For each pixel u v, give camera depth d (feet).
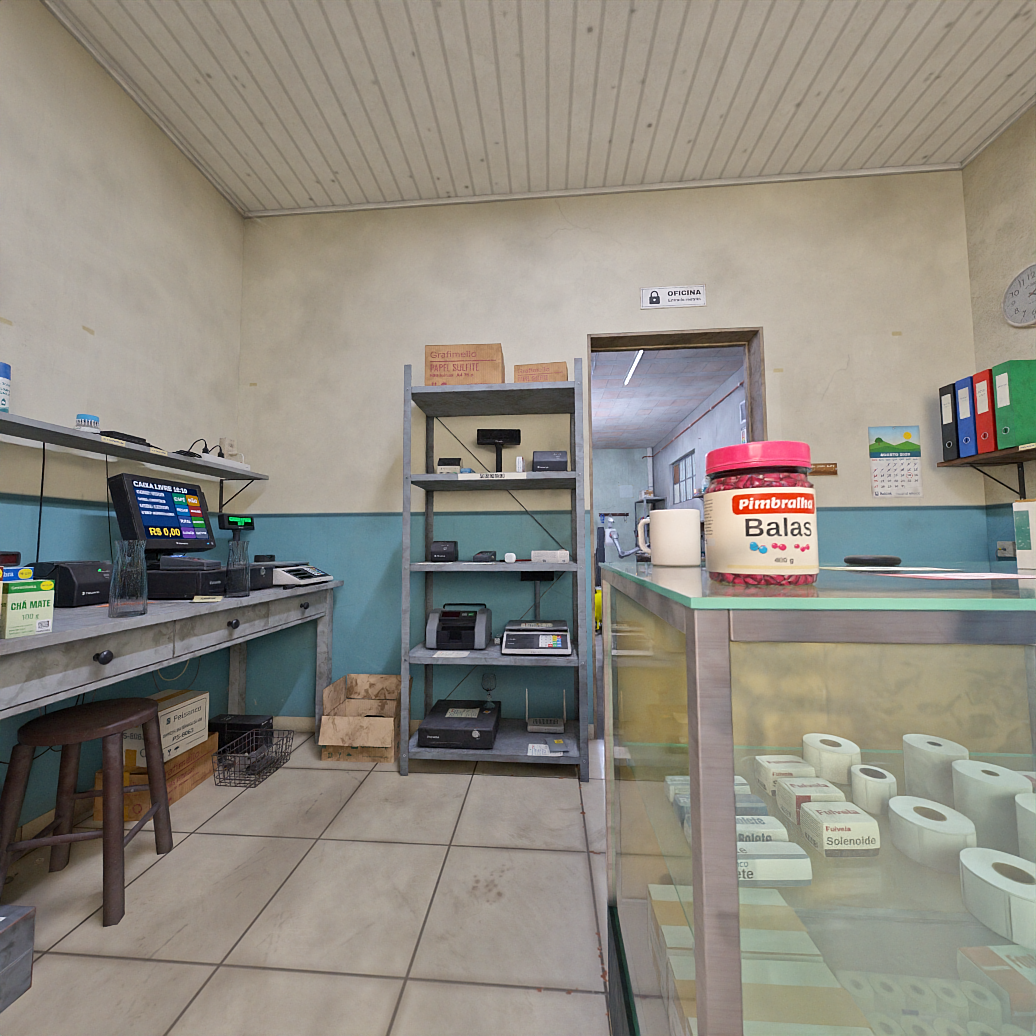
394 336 8.071
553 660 6.200
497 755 6.183
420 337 8.030
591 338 7.834
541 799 5.657
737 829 1.733
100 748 5.651
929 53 5.748
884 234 7.484
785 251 7.599
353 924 3.816
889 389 7.328
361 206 8.196
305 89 6.151
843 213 7.560
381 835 4.977
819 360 7.445
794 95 6.275
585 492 7.625
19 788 3.811
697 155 7.236
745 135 6.886
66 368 5.300
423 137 6.886
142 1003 3.171
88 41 5.529
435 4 5.192
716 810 1.038
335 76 5.982
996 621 1.014
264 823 5.205
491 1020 3.042
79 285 5.458
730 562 1.350
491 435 7.302
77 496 5.407
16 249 4.814
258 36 5.508
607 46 5.641
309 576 6.829
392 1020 3.046
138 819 5.268
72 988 3.282
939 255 7.393
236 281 8.225
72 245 5.383
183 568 5.157
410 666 7.686
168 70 5.896
